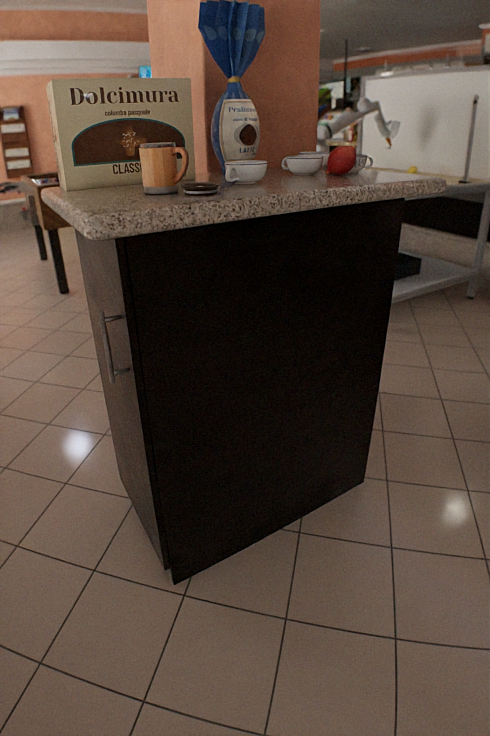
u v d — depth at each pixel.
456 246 3.374
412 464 1.633
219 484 1.147
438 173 3.228
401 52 6.352
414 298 3.225
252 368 1.057
